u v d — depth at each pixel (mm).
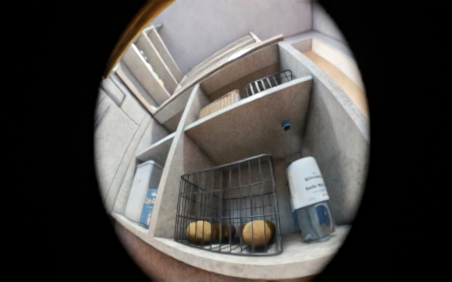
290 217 416
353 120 142
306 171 204
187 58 1797
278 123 390
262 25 1433
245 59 529
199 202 415
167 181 297
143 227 302
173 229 268
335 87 193
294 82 280
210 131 422
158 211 242
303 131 419
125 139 554
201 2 1198
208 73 599
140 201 402
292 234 326
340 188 206
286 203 455
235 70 573
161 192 274
